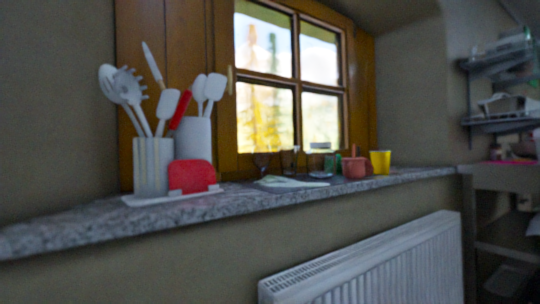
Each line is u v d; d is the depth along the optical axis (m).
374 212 0.816
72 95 0.510
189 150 0.575
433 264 0.857
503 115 1.131
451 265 0.945
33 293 0.341
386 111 1.353
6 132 0.376
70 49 0.509
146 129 0.515
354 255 0.625
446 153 1.214
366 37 1.330
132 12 0.685
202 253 0.479
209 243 0.488
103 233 0.364
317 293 0.521
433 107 1.240
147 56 0.604
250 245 0.541
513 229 1.233
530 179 0.949
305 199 0.599
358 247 0.676
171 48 0.743
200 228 0.478
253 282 0.544
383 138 1.362
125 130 0.669
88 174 0.550
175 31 0.751
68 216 0.411
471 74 1.329
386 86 1.351
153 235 0.430
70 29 0.510
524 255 0.967
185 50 0.768
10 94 0.384
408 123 1.298
